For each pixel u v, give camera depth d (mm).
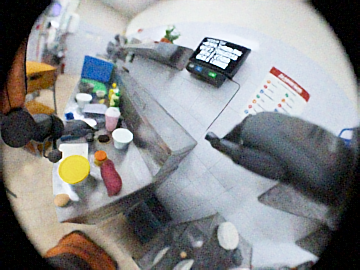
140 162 470
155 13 858
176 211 789
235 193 466
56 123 95
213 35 453
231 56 362
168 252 334
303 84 206
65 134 125
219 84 423
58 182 144
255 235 343
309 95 193
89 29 1138
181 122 680
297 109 250
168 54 479
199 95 579
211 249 256
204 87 553
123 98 651
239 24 327
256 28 275
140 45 502
